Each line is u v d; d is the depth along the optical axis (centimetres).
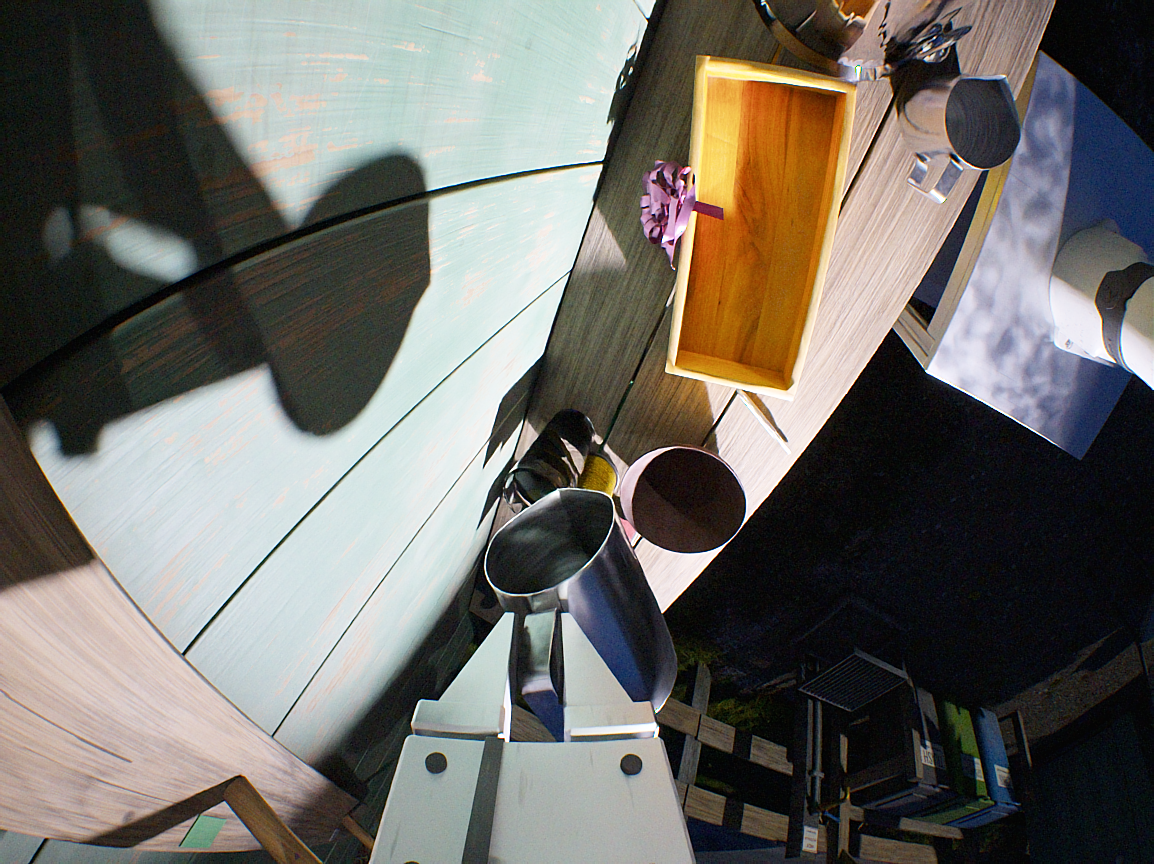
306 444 17.2
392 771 99.4
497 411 48.4
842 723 185.4
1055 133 24.5
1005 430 104.1
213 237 8.8
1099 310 25.0
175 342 8.9
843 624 170.9
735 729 197.5
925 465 122.6
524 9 15.7
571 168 33.7
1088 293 26.7
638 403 57.2
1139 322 19.0
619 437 61.1
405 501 32.4
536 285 40.5
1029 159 28.1
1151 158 16.7
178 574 11.5
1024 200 30.7
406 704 75.2
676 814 8.4
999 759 141.5
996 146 21.7
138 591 9.7
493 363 39.0
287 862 13.3
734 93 33.8
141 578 9.8
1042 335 36.6
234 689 17.0
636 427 59.3
